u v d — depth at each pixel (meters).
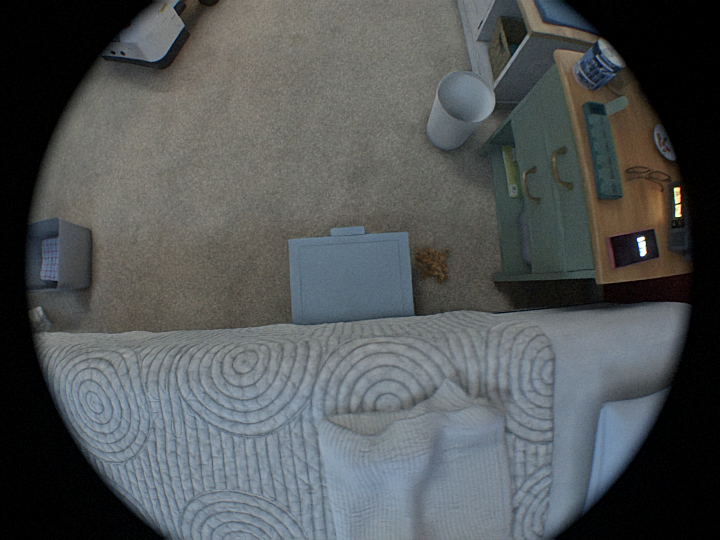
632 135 0.611
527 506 0.475
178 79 1.221
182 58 1.229
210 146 1.198
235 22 1.243
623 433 0.398
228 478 0.482
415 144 1.202
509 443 0.484
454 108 1.169
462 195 1.188
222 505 0.477
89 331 1.141
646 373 0.505
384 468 0.421
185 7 1.191
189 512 0.474
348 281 1.004
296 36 1.237
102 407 0.486
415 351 0.510
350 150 1.199
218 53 1.230
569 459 0.494
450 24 1.246
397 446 0.419
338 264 1.008
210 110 1.210
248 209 1.180
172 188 1.185
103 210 1.178
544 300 1.161
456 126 0.996
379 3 1.252
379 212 1.182
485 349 0.507
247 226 1.175
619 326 0.532
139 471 0.479
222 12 1.248
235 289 1.158
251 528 0.475
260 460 0.486
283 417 0.487
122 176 1.188
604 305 0.862
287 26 1.241
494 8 0.976
